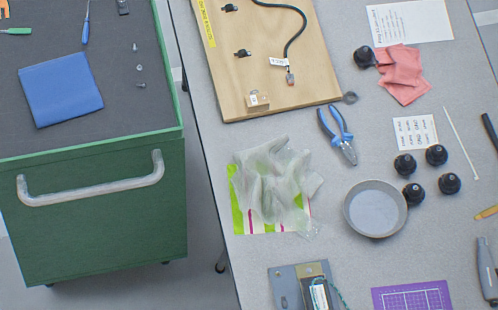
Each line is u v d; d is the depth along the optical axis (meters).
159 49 3.070
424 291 2.956
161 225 3.404
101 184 2.969
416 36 3.292
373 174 3.106
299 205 3.070
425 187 3.086
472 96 3.203
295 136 3.161
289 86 3.203
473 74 3.234
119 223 3.339
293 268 2.976
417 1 3.343
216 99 3.217
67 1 3.143
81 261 3.512
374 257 3.002
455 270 2.982
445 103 3.196
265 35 3.277
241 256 3.012
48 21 3.116
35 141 2.958
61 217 3.236
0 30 3.104
